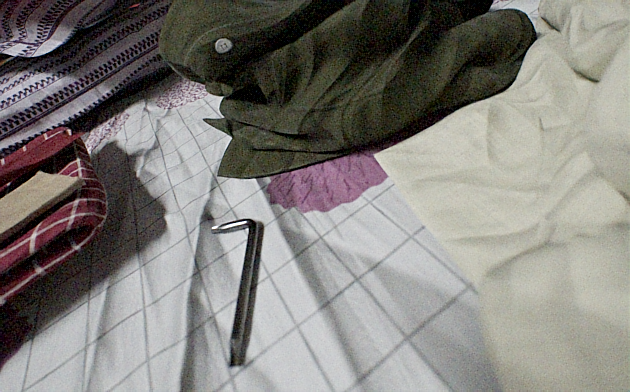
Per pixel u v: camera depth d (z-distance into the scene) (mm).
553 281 73
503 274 86
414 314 131
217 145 296
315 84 205
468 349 117
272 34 193
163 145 345
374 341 129
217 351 149
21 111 397
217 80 221
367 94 186
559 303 71
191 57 196
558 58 175
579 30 150
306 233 183
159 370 149
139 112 438
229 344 143
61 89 415
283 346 140
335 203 193
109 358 164
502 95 204
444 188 167
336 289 151
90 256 233
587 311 66
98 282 210
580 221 112
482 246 137
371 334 131
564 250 73
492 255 132
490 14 211
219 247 197
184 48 197
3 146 395
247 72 214
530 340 77
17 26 366
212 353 149
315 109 197
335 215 186
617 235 62
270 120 223
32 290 226
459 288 135
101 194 228
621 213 105
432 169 180
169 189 266
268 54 200
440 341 121
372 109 187
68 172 263
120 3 486
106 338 174
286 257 175
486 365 112
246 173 240
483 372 111
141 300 187
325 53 193
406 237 160
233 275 178
